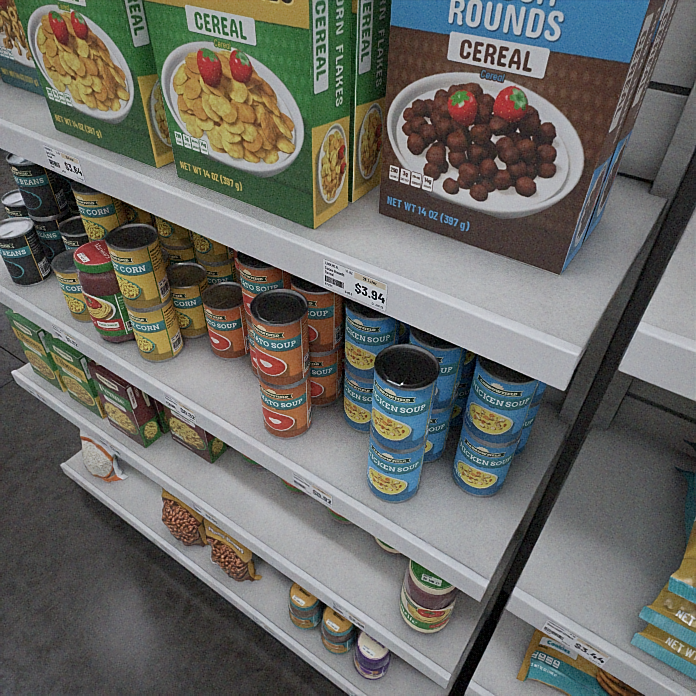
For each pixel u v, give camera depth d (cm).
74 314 103.3
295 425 83.1
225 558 136.3
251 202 59.1
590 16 38.8
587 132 42.9
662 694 59.6
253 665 137.1
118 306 94.2
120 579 152.2
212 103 54.4
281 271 80.5
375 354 75.1
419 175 53.4
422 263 52.1
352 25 49.2
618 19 38.0
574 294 49.0
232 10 47.2
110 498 155.9
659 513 74.2
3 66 84.3
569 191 46.2
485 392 65.9
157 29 53.3
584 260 53.0
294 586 126.7
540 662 85.7
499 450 71.0
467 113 47.4
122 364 95.4
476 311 46.3
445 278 50.4
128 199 66.2
